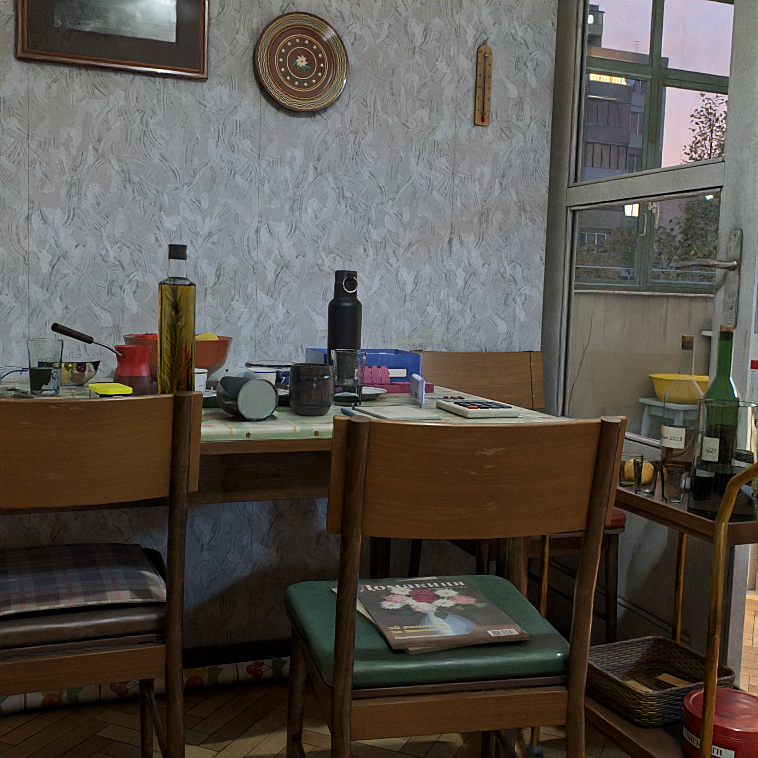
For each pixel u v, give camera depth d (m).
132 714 2.101
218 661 2.373
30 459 1.283
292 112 2.306
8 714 2.079
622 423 1.251
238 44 2.239
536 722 1.320
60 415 1.278
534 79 2.549
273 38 2.249
